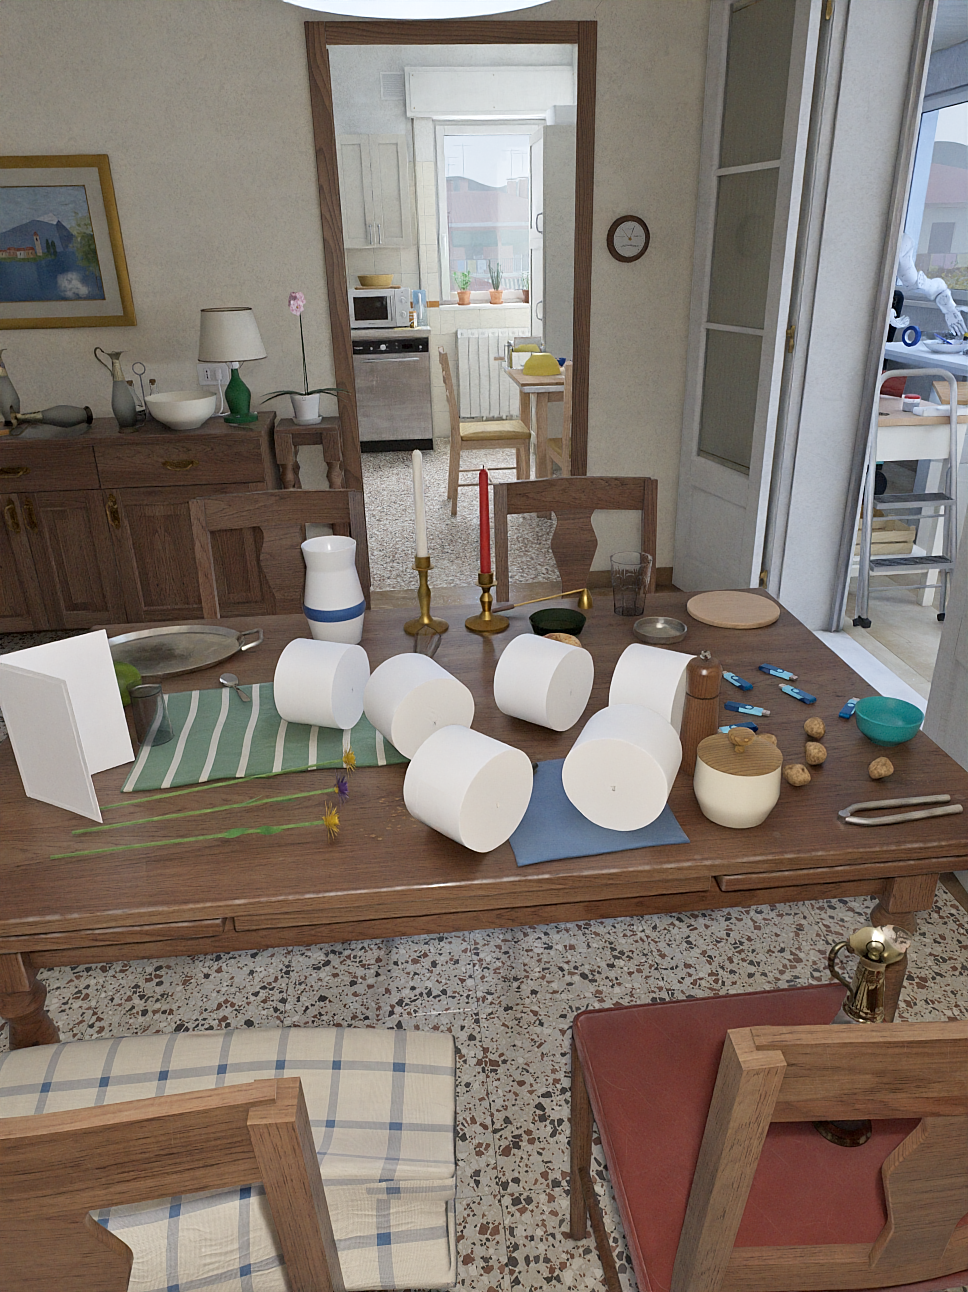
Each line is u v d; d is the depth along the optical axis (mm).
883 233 3021
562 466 4622
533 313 6264
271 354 3569
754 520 3424
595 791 1125
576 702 1382
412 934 1188
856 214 2988
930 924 2058
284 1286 905
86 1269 670
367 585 2207
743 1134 679
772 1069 636
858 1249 824
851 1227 971
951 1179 739
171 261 3399
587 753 1107
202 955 2018
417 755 1096
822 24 2812
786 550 3457
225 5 3095
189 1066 1085
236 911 1037
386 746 1338
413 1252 938
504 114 6507
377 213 6427
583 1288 1357
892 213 2976
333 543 1687
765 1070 635
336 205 3368
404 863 1088
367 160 6285
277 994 1907
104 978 1960
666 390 3787
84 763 1143
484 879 1058
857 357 3182
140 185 3287
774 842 1110
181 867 1090
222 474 3303
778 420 3339
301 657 1342
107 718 1275
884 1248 795
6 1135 585
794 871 1102
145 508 3332
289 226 3391
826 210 2974
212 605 2171
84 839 1147
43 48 3092
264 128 3254
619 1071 1166
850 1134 1059
